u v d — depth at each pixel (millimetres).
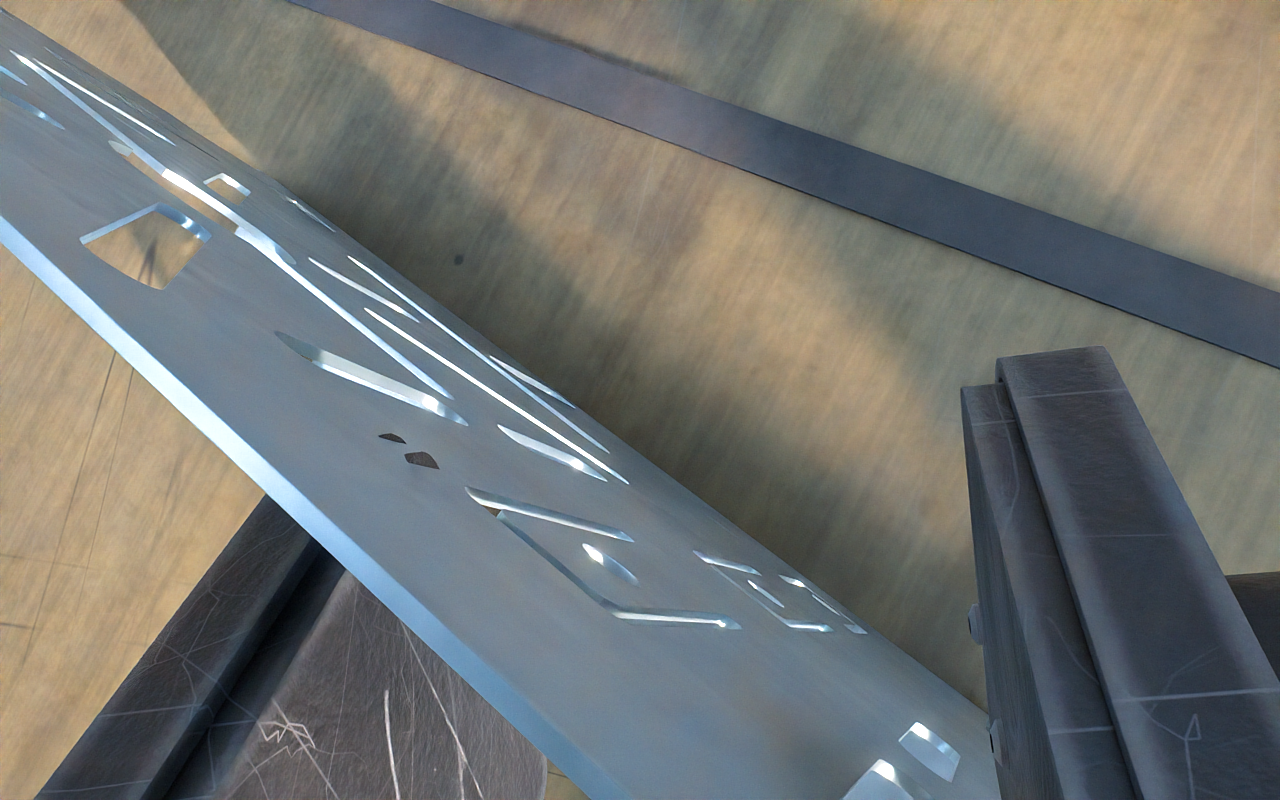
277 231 136
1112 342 181
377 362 88
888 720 92
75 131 97
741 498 196
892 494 188
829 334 198
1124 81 190
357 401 67
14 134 75
